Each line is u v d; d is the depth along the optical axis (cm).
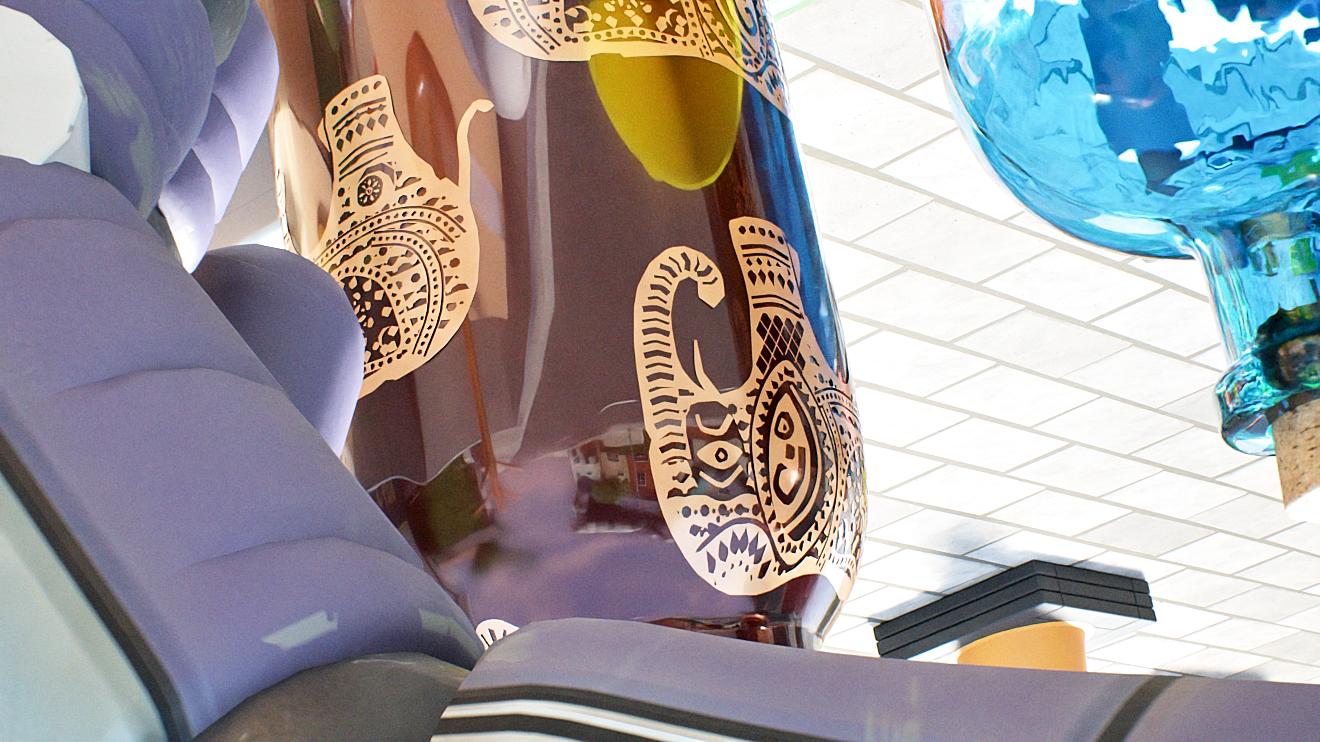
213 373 9.2
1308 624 433.5
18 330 9.2
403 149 37.4
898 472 333.0
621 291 36.2
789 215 38.3
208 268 17.5
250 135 16.6
